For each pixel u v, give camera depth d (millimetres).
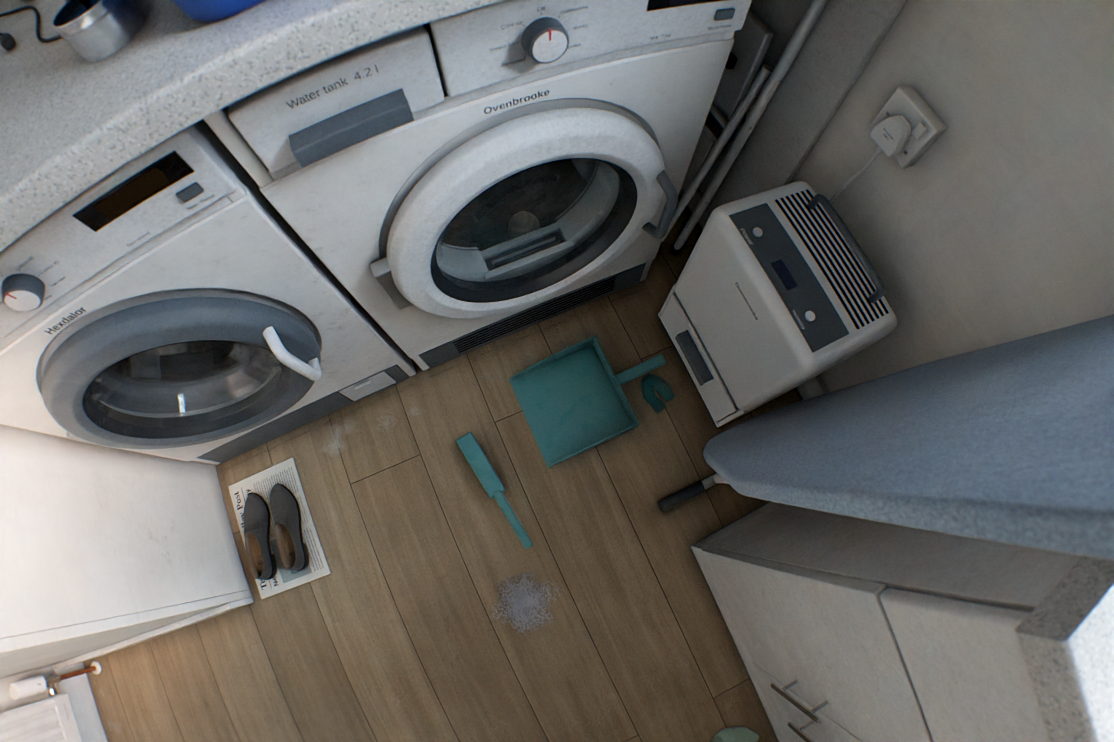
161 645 913
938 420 350
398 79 381
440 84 409
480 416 1089
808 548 589
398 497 1037
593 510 1035
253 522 969
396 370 1021
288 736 872
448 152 518
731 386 891
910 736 356
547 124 492
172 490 848
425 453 1064
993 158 440
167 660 903
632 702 918
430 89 408
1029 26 319
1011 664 218
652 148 596
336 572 987
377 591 978
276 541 997
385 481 1046
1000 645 226
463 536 1016
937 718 308
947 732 296
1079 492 150
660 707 914
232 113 327
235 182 400
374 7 259
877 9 467
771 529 793
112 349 441
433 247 604
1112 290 354
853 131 641
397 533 1015
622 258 985
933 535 399
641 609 976
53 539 508
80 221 318
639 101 550
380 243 610
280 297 601
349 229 550
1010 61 359
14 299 316
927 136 496
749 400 844
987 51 378
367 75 361
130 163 308
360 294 692
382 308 760
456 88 420
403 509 1030
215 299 518
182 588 753
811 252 673
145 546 704
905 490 267
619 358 1128
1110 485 139
